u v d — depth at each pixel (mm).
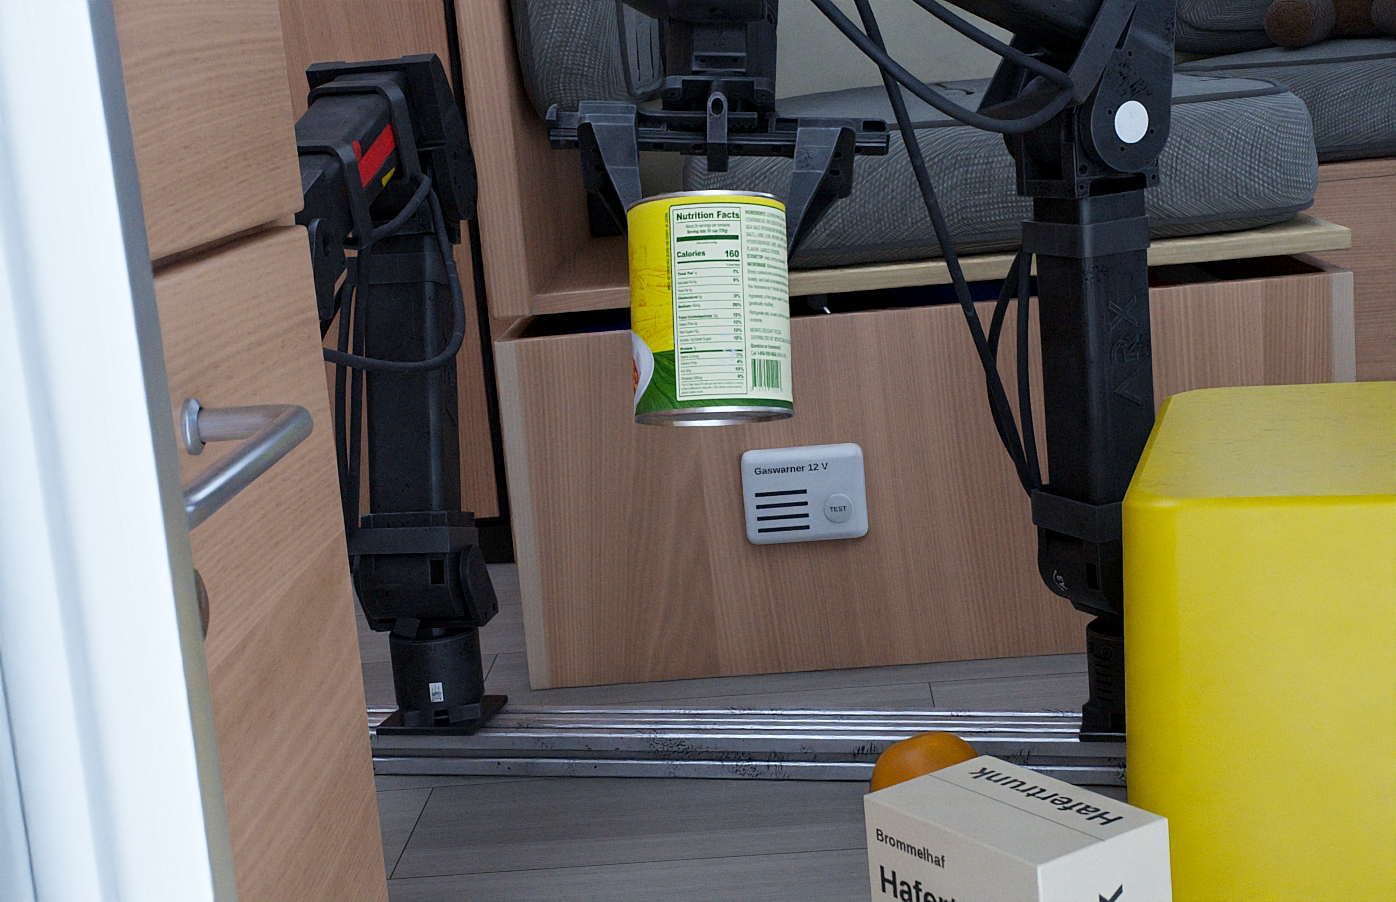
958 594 1534
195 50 674
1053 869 675
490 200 1494
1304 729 832
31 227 283
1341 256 2034
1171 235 1507
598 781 1355
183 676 295
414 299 1360
